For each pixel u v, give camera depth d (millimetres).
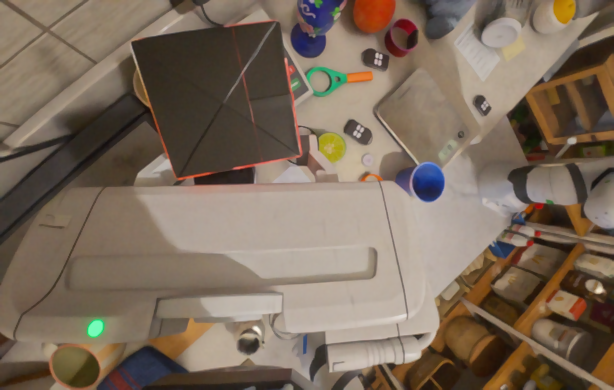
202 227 102
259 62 98
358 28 458
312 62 441
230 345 443
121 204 104
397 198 117
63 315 71
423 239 699
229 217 105
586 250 1268
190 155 104
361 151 477
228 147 105
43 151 328
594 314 1105
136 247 95
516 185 623
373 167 486
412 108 478
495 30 532
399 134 475
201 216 104
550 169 559
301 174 451
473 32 580
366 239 104
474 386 1335
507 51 611
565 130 1119
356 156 475
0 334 311
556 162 1116
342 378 448
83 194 105
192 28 353
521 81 631
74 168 307
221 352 440
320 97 450
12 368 354
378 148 486
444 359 1340
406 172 445
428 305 103
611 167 434
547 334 1114
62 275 86
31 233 90
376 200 116
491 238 765
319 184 119
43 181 296
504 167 688
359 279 97
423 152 491
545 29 599
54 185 302
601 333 1111
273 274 96
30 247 86
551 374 1120
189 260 96
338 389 428
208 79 95
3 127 268
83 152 305
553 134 1076
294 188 116
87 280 88
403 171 462
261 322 425
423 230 697
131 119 318
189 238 99
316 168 144
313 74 443
